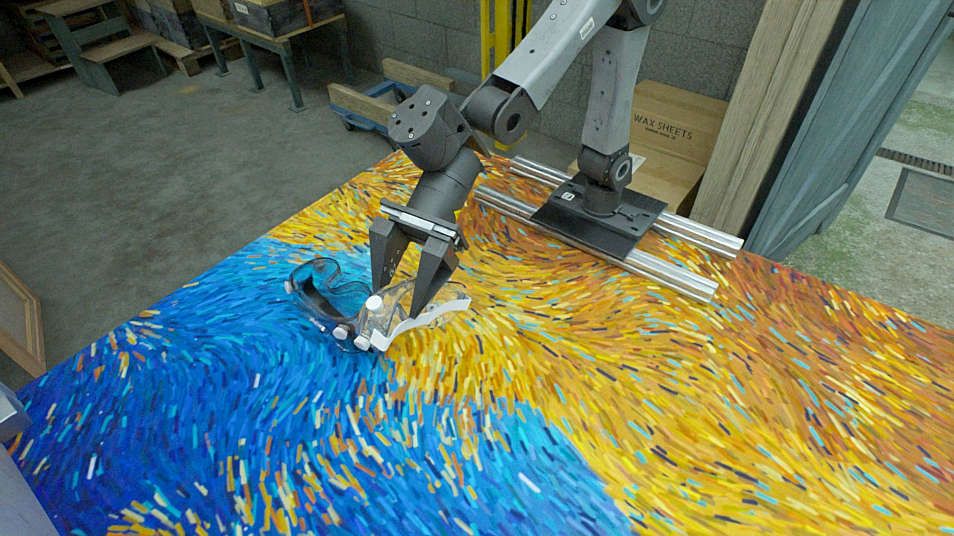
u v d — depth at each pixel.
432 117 0.515
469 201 1.024
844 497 0.592
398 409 0.692
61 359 1.810
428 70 3.138
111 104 3.267
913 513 0.577
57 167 2.738
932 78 3.183
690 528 0.572
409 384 0.720
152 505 0.609
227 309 0.833
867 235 2.154
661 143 2.017
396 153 1.164
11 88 3.315
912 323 0.770
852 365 0.720
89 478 0.635
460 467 0.631
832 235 2.160
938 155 2.568
